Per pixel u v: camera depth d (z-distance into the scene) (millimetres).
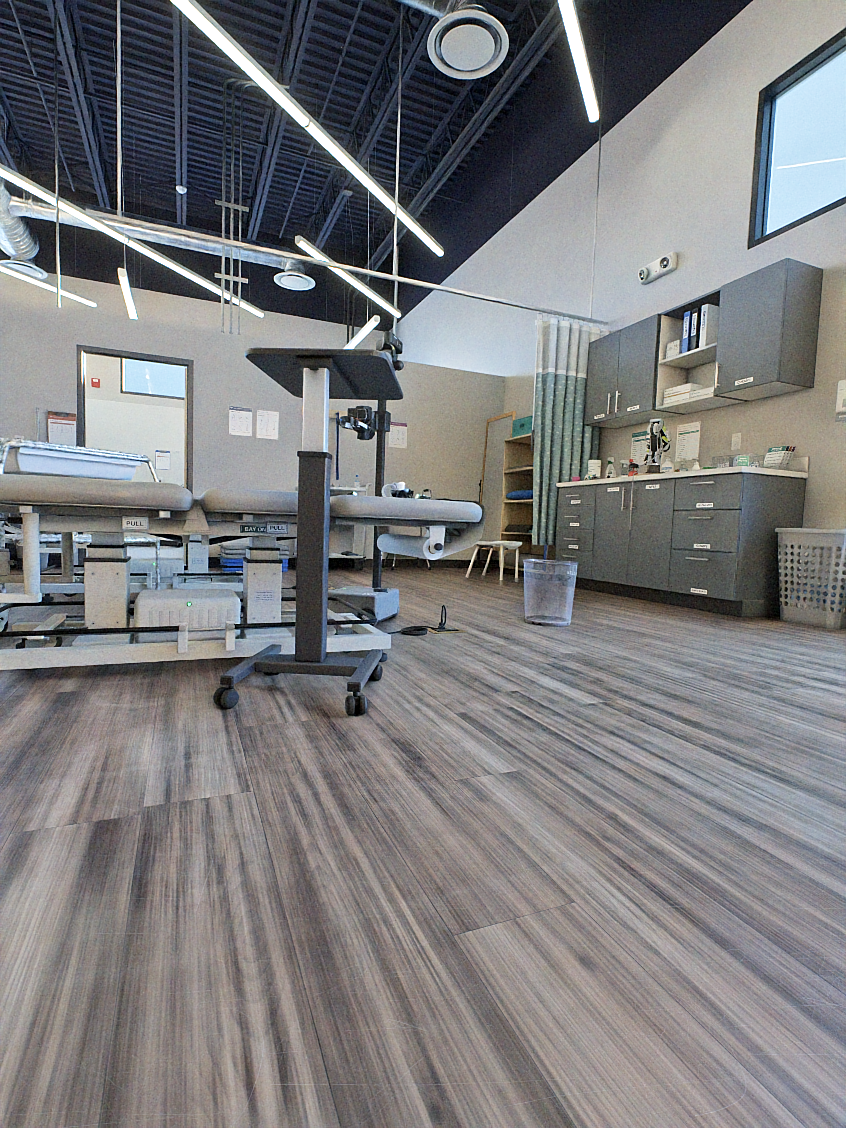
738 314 3674
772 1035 560
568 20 3536
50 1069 501
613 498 4389
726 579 3474
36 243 7721
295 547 6088
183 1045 528
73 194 8901
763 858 870
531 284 6472
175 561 3512
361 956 644
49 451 2341
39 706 1440
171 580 3505
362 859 831
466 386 6797
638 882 799
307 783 1067
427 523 2125
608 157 5306
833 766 1233
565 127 5907
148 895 736
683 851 881
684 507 3767
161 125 7389
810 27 3597
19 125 7463
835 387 3449
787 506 3557
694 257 4406
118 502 1591
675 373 4390
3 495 1497
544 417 5117
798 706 1668
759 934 703
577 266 5717
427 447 6664
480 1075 509
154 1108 471
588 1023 567
